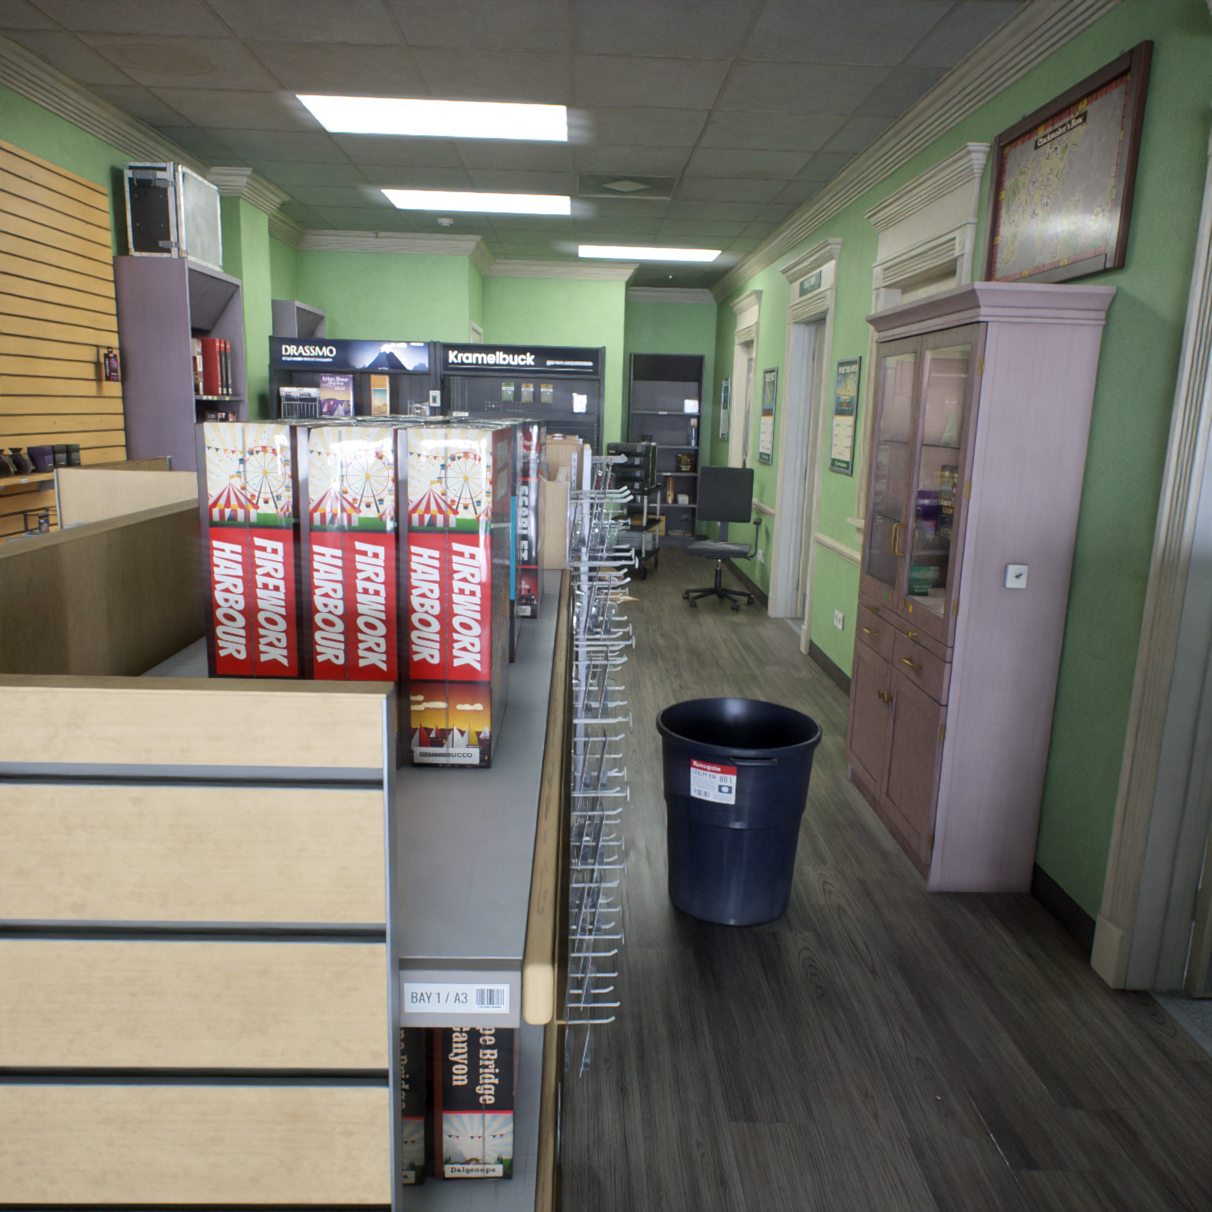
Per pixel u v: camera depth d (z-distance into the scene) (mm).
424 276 7560
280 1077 475
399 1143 484
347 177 5602
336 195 6101
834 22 3186
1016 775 2969
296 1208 490
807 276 6198
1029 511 2803
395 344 5818
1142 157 2548
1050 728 2941
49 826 431
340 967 449
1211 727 2400
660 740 4357
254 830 434
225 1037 455
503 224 6916
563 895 615
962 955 2683
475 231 7227
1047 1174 1911
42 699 419
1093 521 2748
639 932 2752
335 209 6554
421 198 6138
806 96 3929
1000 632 2875
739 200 5906
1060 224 2951
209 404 5410
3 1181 467
